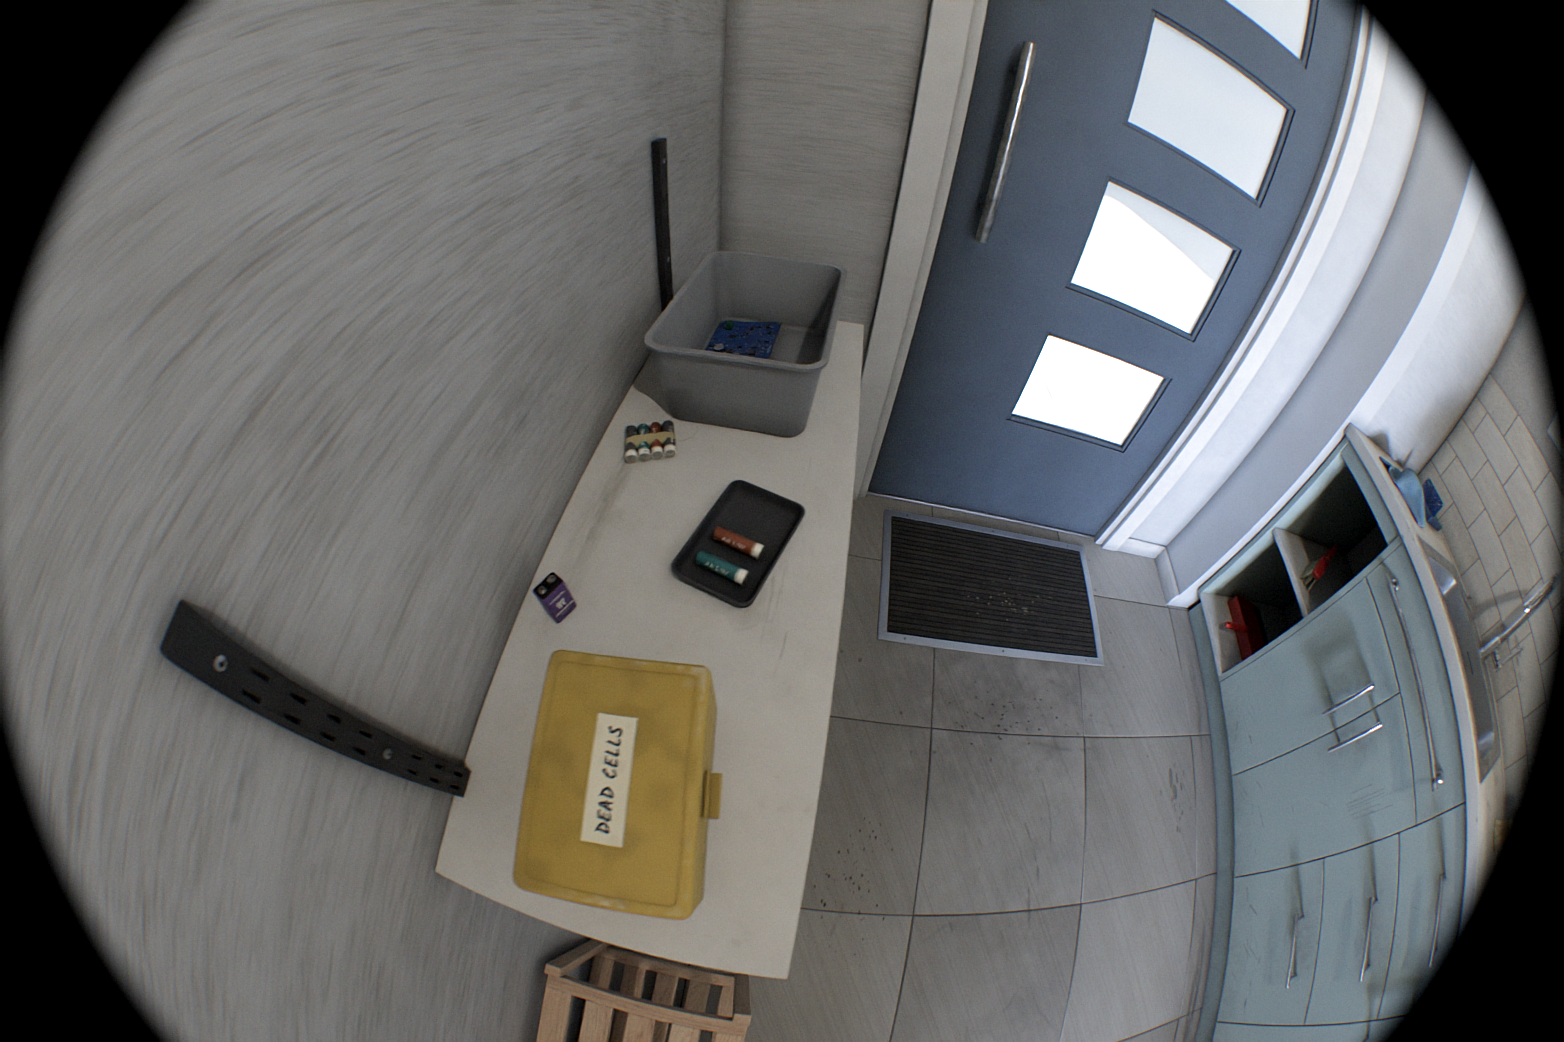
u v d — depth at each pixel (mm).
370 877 206
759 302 701
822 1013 693
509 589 414
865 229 839
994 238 807
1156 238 690
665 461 552
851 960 771
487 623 381
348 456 203
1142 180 595
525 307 348
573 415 485
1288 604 1137
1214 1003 491
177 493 93
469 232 249
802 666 424
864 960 771
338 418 189
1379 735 392
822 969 758
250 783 126
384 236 180
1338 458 649
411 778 259
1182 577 1263
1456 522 361
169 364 76
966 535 1421
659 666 319
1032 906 823
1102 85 474
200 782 93
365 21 80
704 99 570
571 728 289
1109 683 1158
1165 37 334
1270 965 386
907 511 1466
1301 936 351
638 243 530
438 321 252
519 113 239
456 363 283
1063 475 1276
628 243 503
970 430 1227
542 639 420
